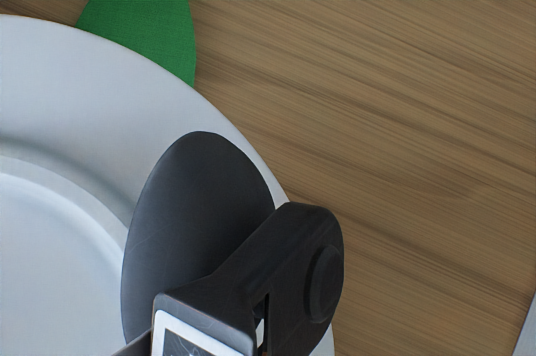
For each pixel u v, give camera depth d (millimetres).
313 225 225
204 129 264
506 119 333
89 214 246
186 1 326
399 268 322
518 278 325
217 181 228
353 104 328
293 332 224
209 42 327
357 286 320
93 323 247
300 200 322
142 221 222
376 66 331
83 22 321
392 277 321
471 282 323
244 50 328
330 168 324
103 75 263
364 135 327
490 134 331
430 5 336
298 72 328
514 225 328
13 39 263
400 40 333
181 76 322
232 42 328
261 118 325
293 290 221
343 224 322
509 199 329
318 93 328
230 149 236
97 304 247
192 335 203
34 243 248
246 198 231
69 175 248
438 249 324
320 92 328
